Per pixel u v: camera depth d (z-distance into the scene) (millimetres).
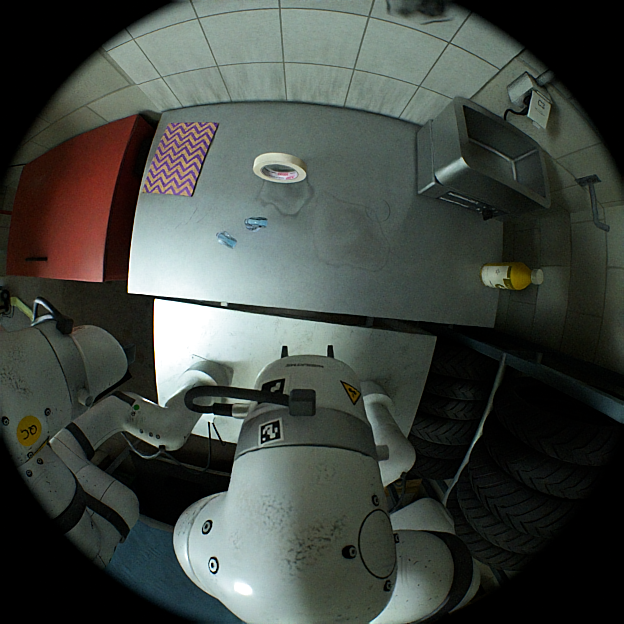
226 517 68
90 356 124
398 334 605
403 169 505
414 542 86
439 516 171
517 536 250
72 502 70
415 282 544
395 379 622
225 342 587
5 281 1186
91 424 240
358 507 66
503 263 464
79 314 1322
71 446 177
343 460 83
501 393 529
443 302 554
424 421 911
